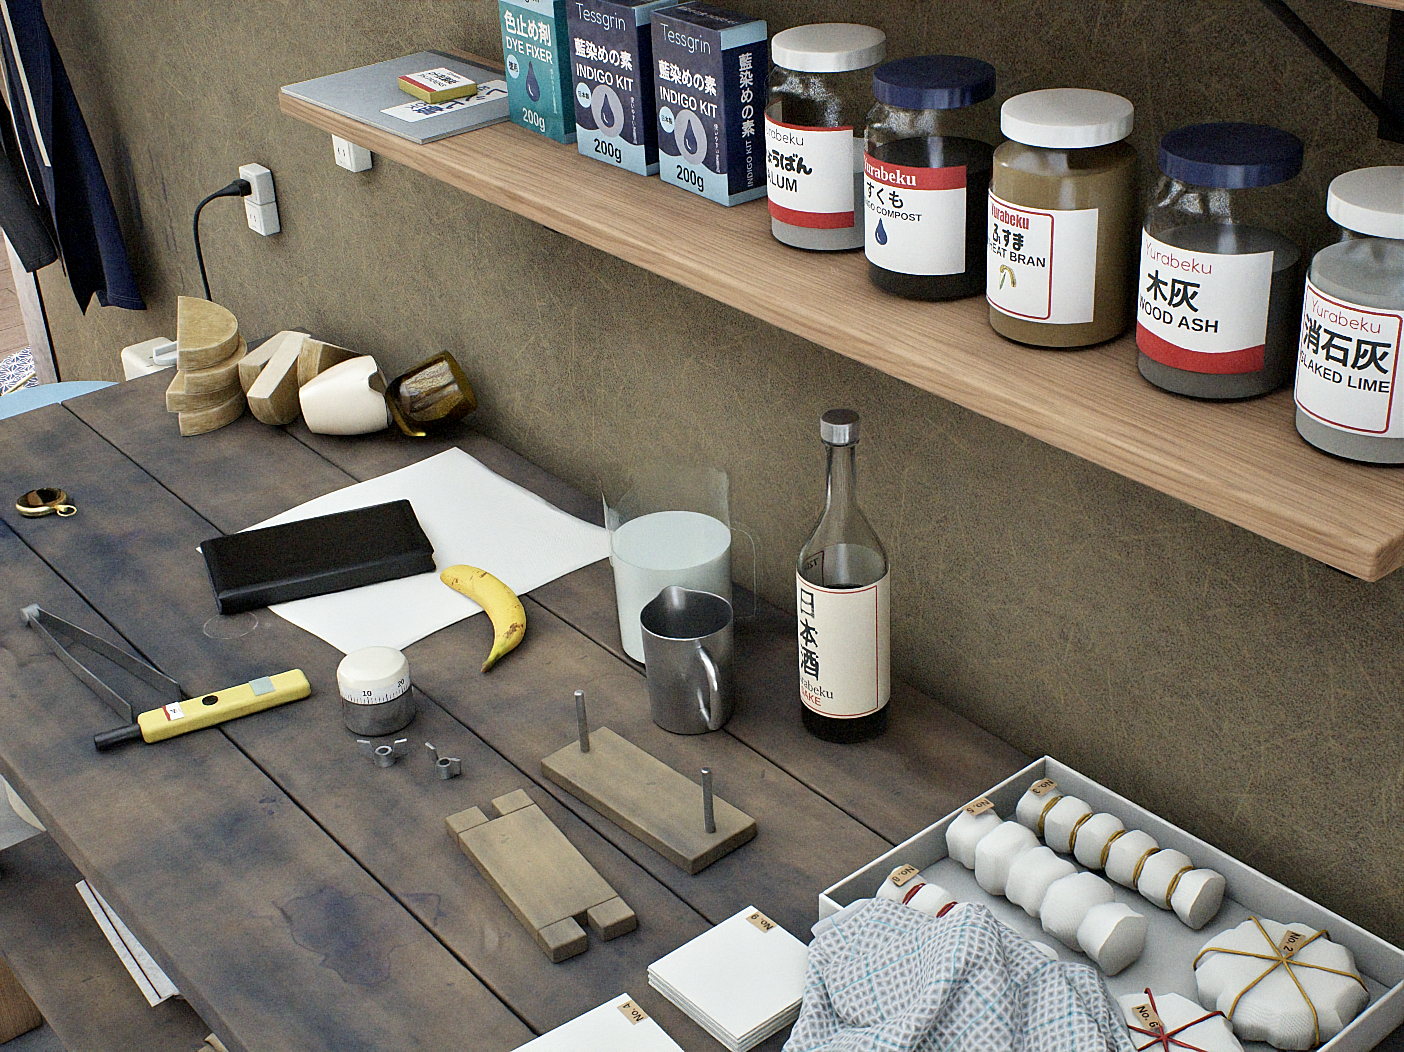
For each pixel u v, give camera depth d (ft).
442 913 4.849
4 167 10.276
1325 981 4.295
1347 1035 4.162
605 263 6.330
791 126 4.580
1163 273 3.811
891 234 4.368
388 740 5.527
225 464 7.147
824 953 4.517
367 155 7.370
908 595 5.629
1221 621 4.669
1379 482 3.560
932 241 4.333
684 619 5.570
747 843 5.036
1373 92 3.852
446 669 5.843
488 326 7.112
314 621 6.116
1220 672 4.729
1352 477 3.582
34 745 5.597
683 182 5.180
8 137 10.191
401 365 7.807
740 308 4.604
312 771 5.412
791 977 4.505
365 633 6.037
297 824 5.204
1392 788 4.418
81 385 9.269
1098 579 4.964
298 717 5.653
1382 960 4.413
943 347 4.193
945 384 4.105
